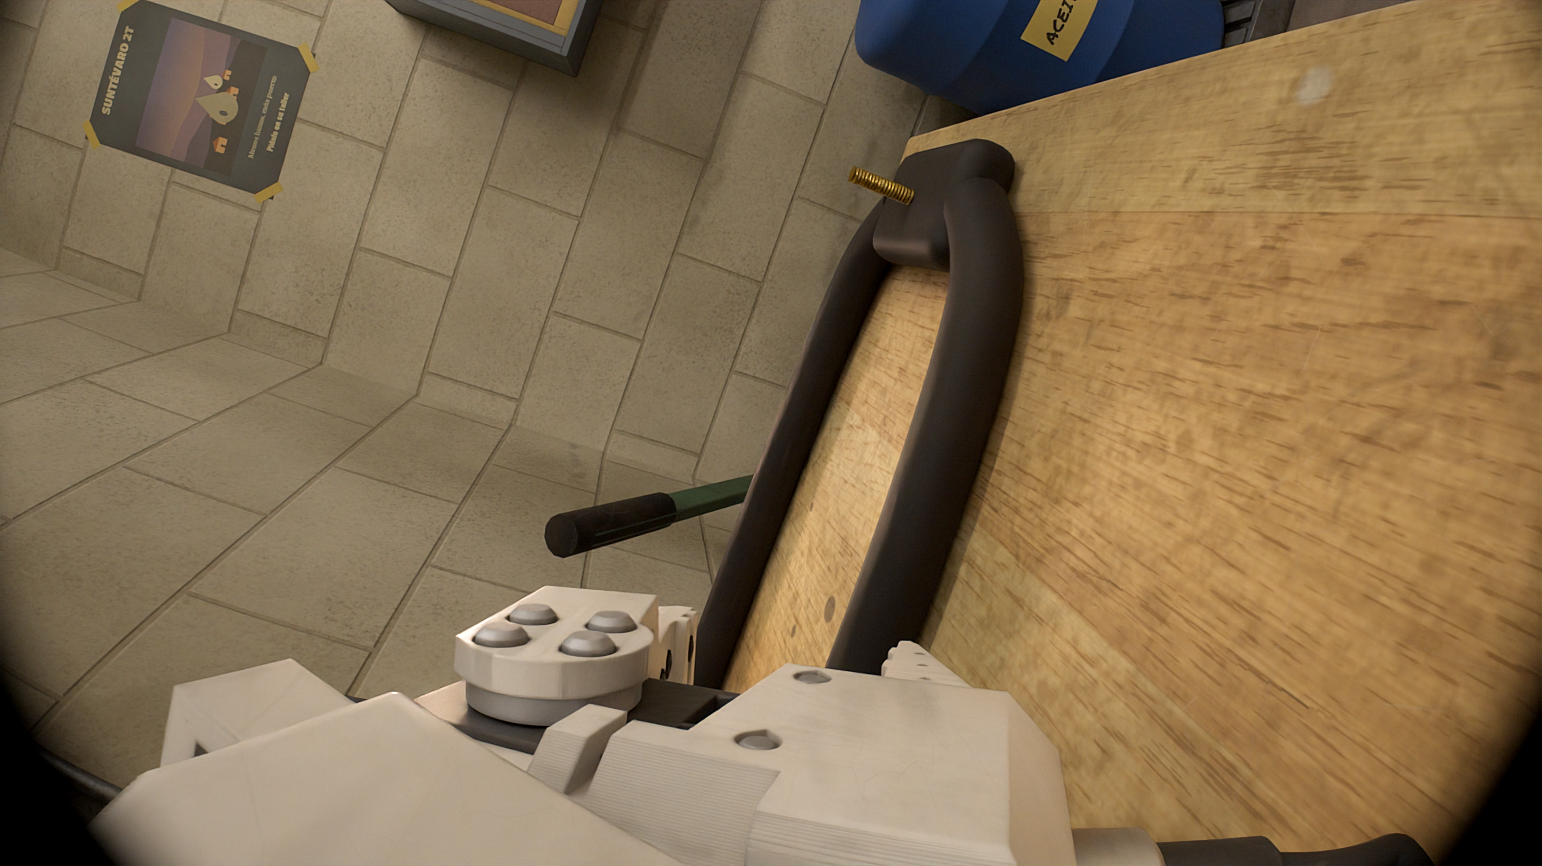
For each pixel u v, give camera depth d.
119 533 0.696
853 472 0.359
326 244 1.421
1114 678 0.165
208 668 0.584
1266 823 0.117
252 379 1.235
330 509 0.932
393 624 0.758
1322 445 0.135
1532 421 0.098
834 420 0.410
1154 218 0.207
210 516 0.802
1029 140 0.297
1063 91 1.226
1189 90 0.209
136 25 1.293
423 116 1.423
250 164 1.373
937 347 0.255
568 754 0.064
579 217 1.503
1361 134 0.147
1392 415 0.123
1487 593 0.097
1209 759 0.134
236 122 1.357
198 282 1.383
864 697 0.079
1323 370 0.140
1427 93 0.133
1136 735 0.153
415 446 1.239
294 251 1.411
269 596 0.715
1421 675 0.102
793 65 1.538
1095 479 0.196
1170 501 0.168
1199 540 0.156
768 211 1.570
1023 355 0.250
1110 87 0.251
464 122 1.438
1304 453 0.138
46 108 1.277
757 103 1.535
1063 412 0.219
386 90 1.403
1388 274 0.132
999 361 0.248
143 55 1.304
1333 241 0.147
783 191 1.569
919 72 1.268
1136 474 0.182
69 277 1.319
